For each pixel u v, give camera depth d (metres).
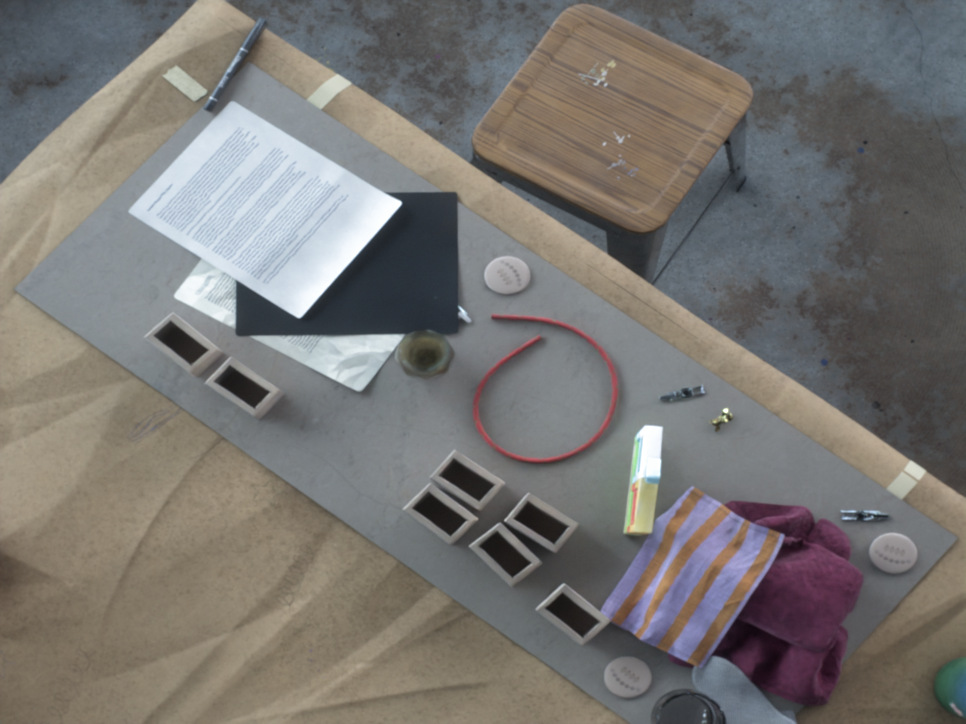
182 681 2.009
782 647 2.000
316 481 2.047
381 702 2.002
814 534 2.018
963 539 2.027
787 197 3.029
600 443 2.051
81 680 2.011
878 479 2.042
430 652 2.011
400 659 2.010
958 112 3.054
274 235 2.100
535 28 3.092
